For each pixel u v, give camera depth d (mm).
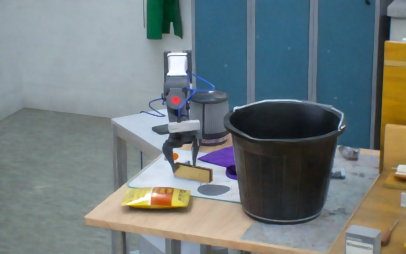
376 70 4995
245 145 2933
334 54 5045
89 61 6116
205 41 5262
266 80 5208
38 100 6319
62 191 5167
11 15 6131
